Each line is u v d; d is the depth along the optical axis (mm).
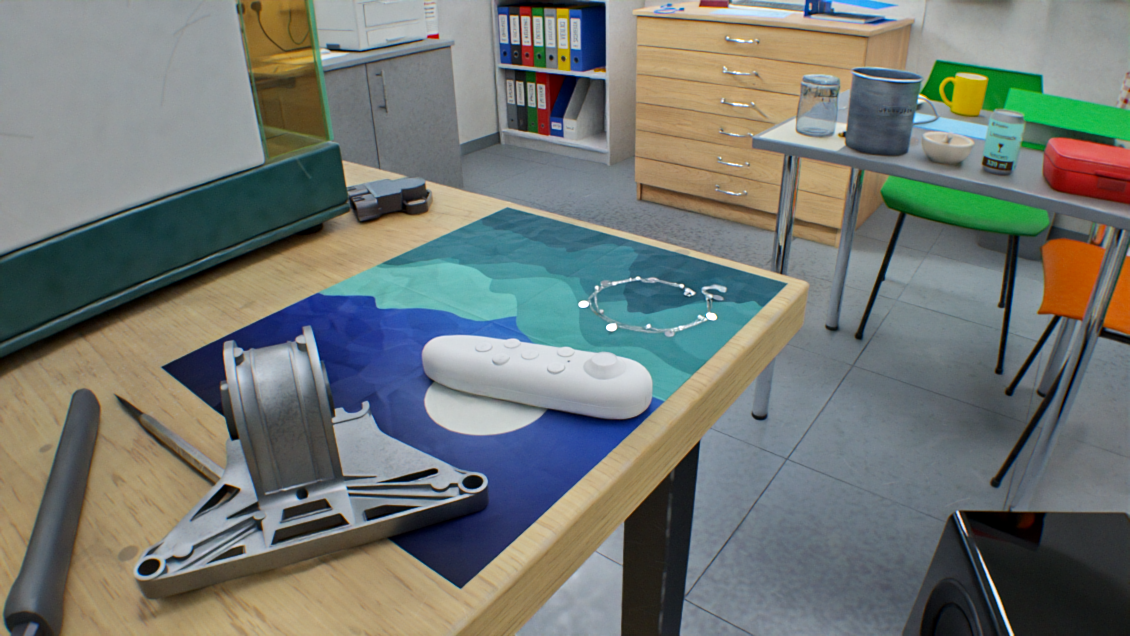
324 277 513
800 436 1730
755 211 2902
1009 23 2557
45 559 247
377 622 253
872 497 1532
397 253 548
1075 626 813
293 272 522
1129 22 2274
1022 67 2596
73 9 373
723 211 2997
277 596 262
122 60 407
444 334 436
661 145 3011
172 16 424
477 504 301
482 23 3743
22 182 380
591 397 350
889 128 1289
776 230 1546
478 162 3804
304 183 550
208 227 493
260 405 272
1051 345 2070
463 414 365
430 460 319
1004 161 1205
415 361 410
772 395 1885
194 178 473
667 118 2937
